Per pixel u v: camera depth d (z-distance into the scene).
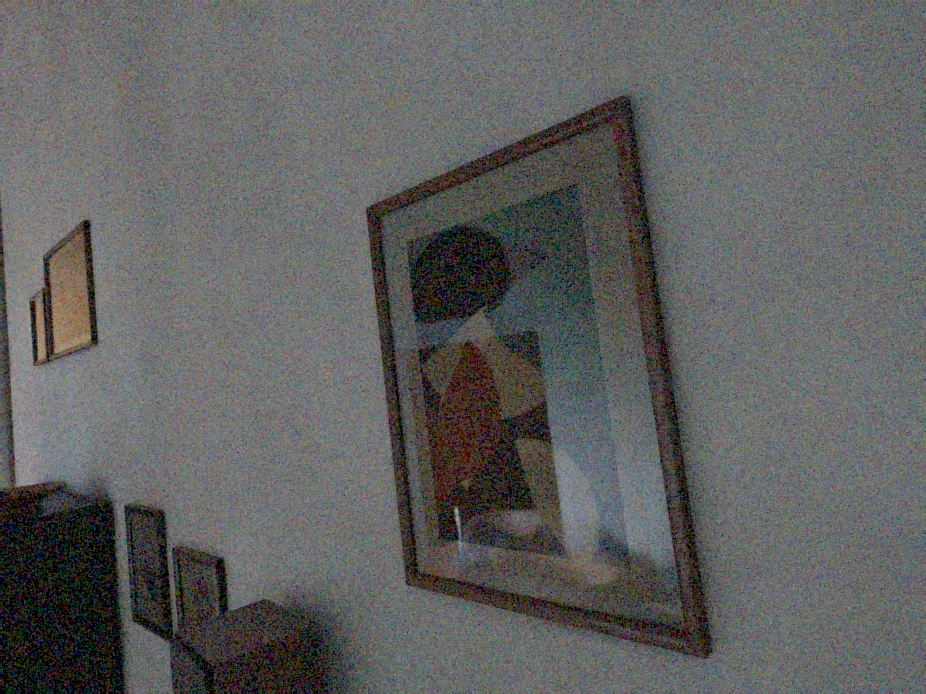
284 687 0.883
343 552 0.963
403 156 0.846
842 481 0.486
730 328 0.544
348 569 0.955
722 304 0.548
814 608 0.501
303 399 1.037
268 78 1.098
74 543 1.669
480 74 0.745
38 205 2.299
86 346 1.856
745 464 0.537
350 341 0.940
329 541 0.990
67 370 2.061
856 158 0.475
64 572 1.642
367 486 0.917
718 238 0.550
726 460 0.548
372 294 0.900
